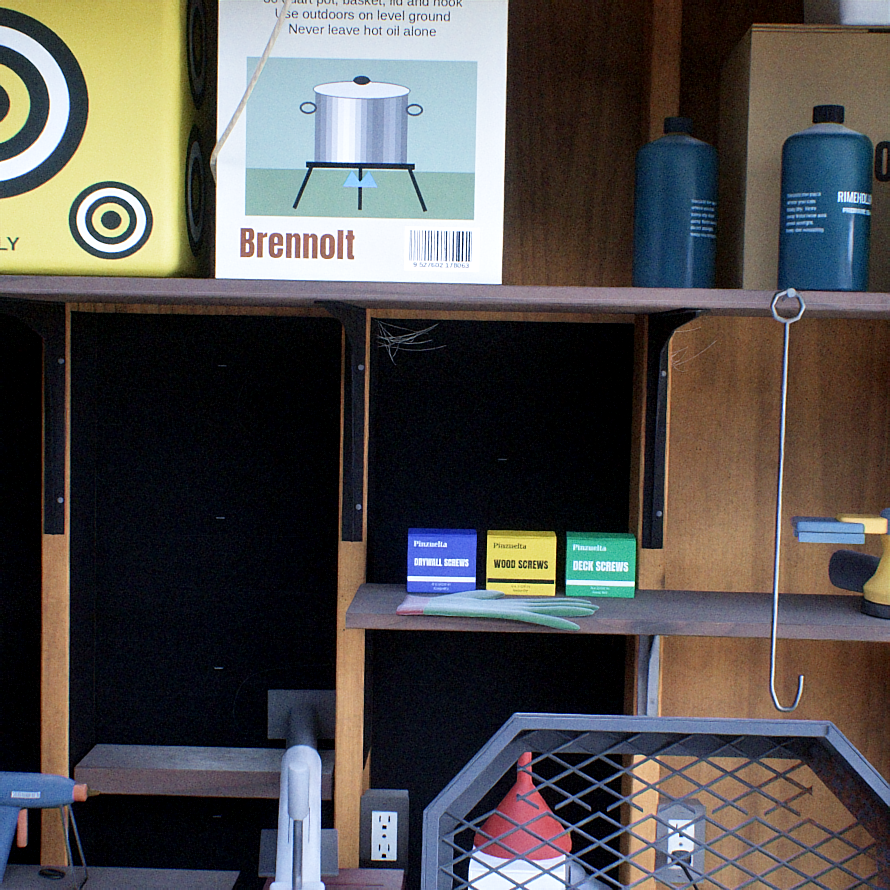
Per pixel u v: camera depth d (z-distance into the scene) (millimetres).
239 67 1645
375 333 2214
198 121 1811
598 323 2266
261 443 2289
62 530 2161
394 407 2281
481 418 2279
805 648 2292
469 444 2282
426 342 2274
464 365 2275
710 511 2282
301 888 1824
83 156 1661
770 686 1647
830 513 2278
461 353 2274
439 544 2078
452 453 2284
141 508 2300
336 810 2181
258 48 1644
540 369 2273
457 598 1996
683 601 2055
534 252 2264
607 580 2076
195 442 2292
